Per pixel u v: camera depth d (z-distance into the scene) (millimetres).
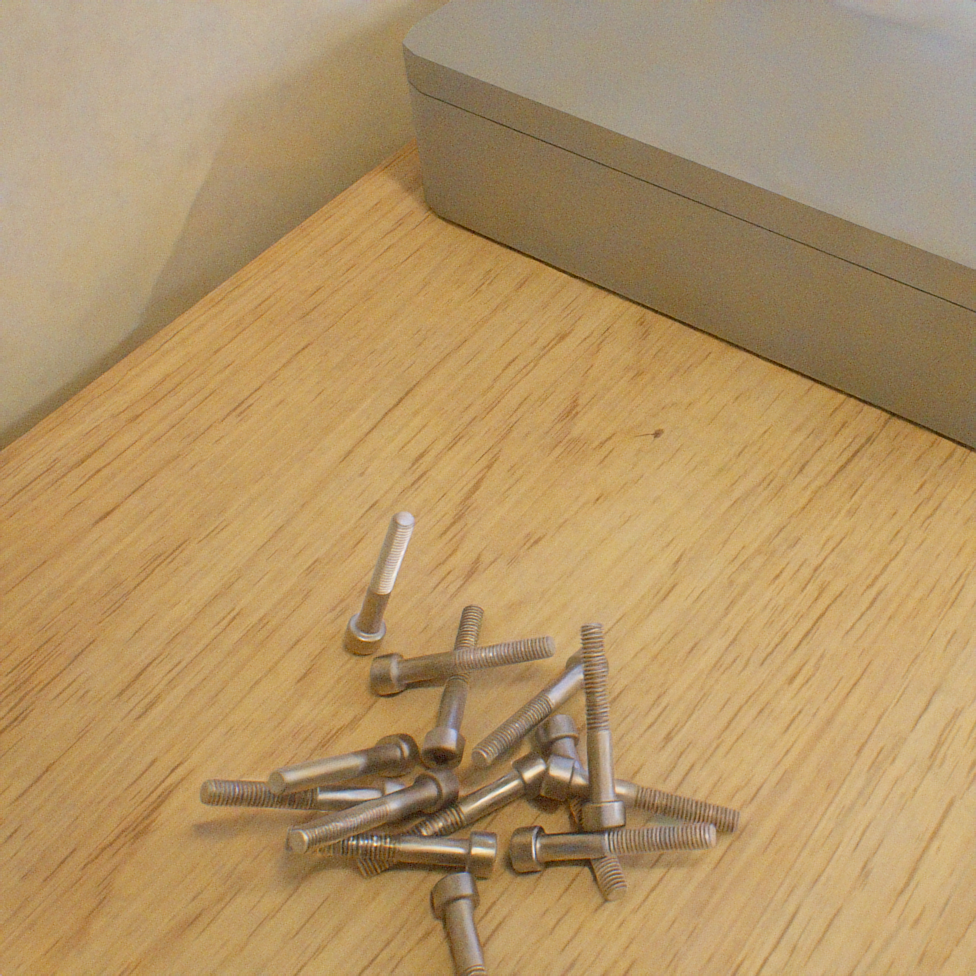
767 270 457
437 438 455
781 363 478
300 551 422
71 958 336
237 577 415
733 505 437
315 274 510
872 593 414
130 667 393
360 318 494
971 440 451
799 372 478
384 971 335
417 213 536
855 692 390
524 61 484
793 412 465
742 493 440
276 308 497
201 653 396
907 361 447
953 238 420
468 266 515
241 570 417
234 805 338
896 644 402
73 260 471
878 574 419
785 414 465
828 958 338
